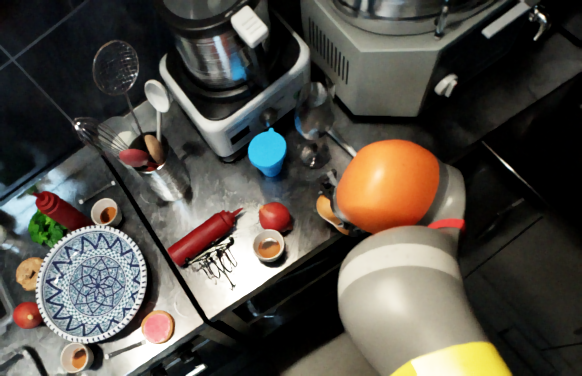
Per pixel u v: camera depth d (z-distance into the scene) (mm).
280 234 985
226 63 862
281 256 1032
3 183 1152
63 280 1140
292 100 1017
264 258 983
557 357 1336
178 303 1072
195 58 862
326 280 1674
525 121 953
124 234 1081
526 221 1060
